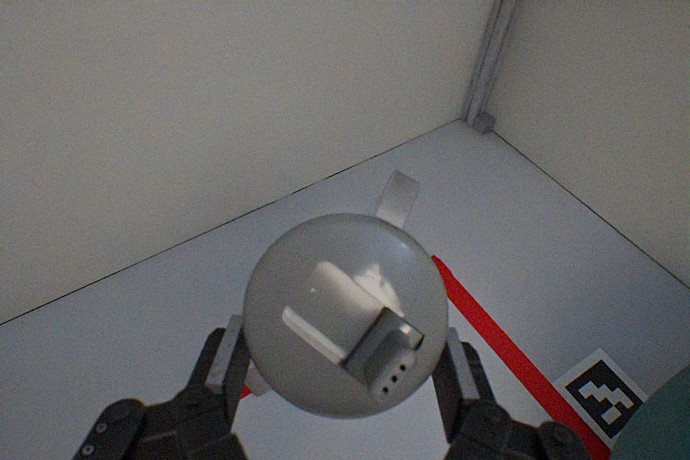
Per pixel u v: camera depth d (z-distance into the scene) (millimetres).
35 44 369
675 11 488
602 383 530
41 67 384
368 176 730
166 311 575
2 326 557
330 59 556
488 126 785
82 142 452
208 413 122
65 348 542
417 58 645
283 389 148
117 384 517
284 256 146
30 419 492
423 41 627
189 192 581
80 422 491
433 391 520
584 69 607
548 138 708
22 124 407
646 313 588
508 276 618
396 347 126
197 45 448
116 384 517
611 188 649
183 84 469
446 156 763
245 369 163
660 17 503
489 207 695
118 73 424
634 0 518
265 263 147
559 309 589
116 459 108
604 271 627
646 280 619
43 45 373
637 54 541
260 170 627
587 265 632
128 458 112
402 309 144
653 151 574
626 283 615
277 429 491
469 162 755
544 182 730
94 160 473
